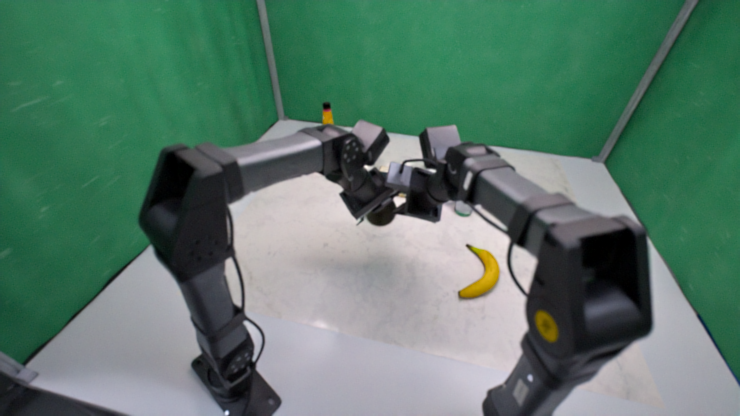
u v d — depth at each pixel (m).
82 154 0.641
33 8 0.534
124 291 0.724
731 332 0.643
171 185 0.377
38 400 1.282
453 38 1.076
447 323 0.686
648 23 0.939
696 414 0.566
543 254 0.281
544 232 0.276
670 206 0.849
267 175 0.402
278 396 0.560
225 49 1.011
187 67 0.867
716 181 0.725
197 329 0.449
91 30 0.619
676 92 0.894
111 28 0.660
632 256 0.288
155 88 0.782
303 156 0.440
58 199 0.616
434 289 0.751
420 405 0.565
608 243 0.293
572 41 1.009
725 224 0.694
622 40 0.975
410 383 0.592
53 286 0.629
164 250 0.334
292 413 0.550
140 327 0.660
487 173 0.395
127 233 0.768
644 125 1.006
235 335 0.479
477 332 0.672
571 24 0.981
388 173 0.560
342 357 0.625
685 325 0.699
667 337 0.676
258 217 0.923
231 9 1.006
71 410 1.259
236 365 0.499
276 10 1.143
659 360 0.638
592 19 0.963
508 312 0.710
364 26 1.111
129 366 0.601
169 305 0.700
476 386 0.591
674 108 0.895
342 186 0.590
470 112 1.219
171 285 0.740
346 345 0.643
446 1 1.014
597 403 0.575
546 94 1.123
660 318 0.711
